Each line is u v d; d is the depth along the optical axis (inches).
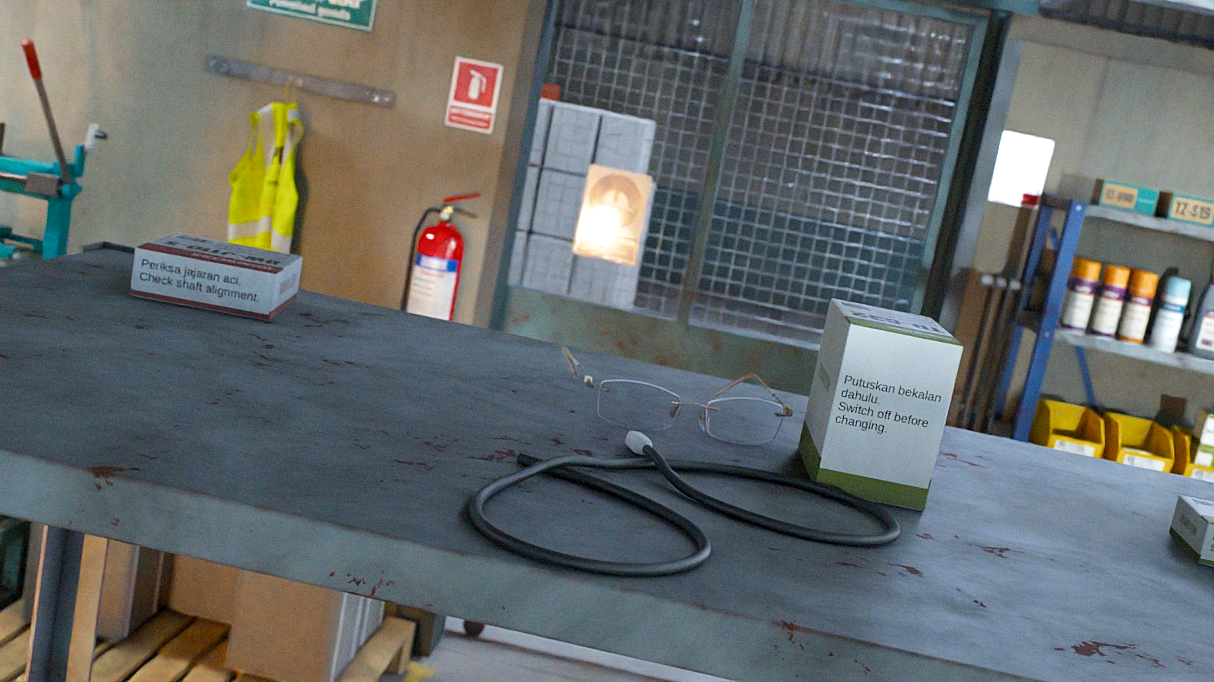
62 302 37.18
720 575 25.74
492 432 32.63
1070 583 29.67
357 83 180.68
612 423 35.48
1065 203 160.74
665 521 28.38
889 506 33.05
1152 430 169.13
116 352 33.12
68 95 184.88
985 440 43.24
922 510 33.14
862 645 23.81
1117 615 28.08
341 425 30.70
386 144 181.52
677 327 191.05
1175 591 30.65
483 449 31.03
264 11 180.32
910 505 33.11
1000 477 38.49
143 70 183.31
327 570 24.59
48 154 186.41
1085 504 37.27
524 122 179.12
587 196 189.45
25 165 172.81
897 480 33.02
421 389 35.43
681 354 191.57
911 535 30.94
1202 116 170.64
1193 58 169.52
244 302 39.70
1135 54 170.14
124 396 29.63
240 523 24.62
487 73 178.56
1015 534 32.77
